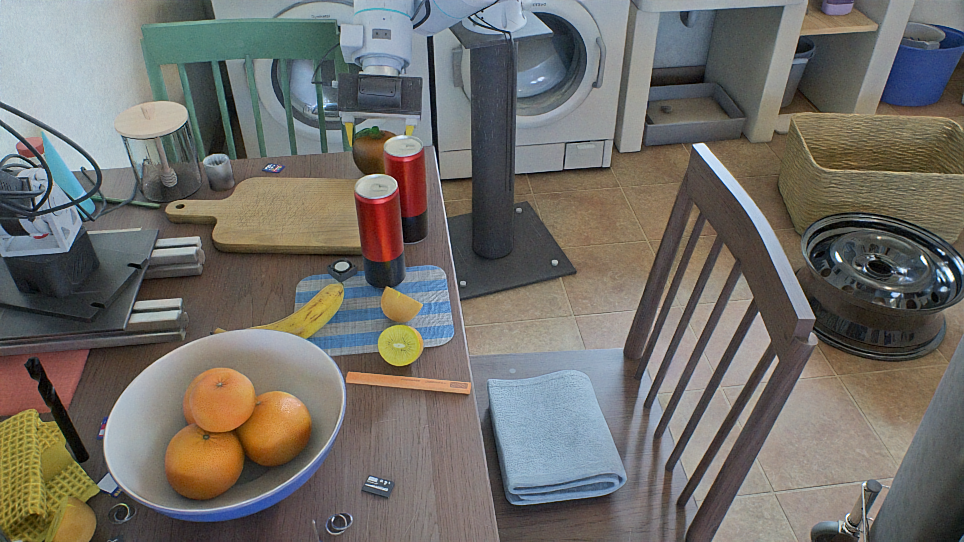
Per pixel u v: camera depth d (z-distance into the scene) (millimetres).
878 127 2472
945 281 2002
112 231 1163
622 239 2377
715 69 3078
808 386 1902
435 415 881
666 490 1143
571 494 1111
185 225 1174
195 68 2565
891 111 3013
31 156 1179
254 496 765
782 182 2541
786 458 1734
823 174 2218
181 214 1168
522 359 1355
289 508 787
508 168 2107
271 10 2183
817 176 2235
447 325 995
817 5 2757
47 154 1132
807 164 2277
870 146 2514
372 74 1240
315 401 845
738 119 2790
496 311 2124
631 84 2611
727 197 1019
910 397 1872
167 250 1060
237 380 755
